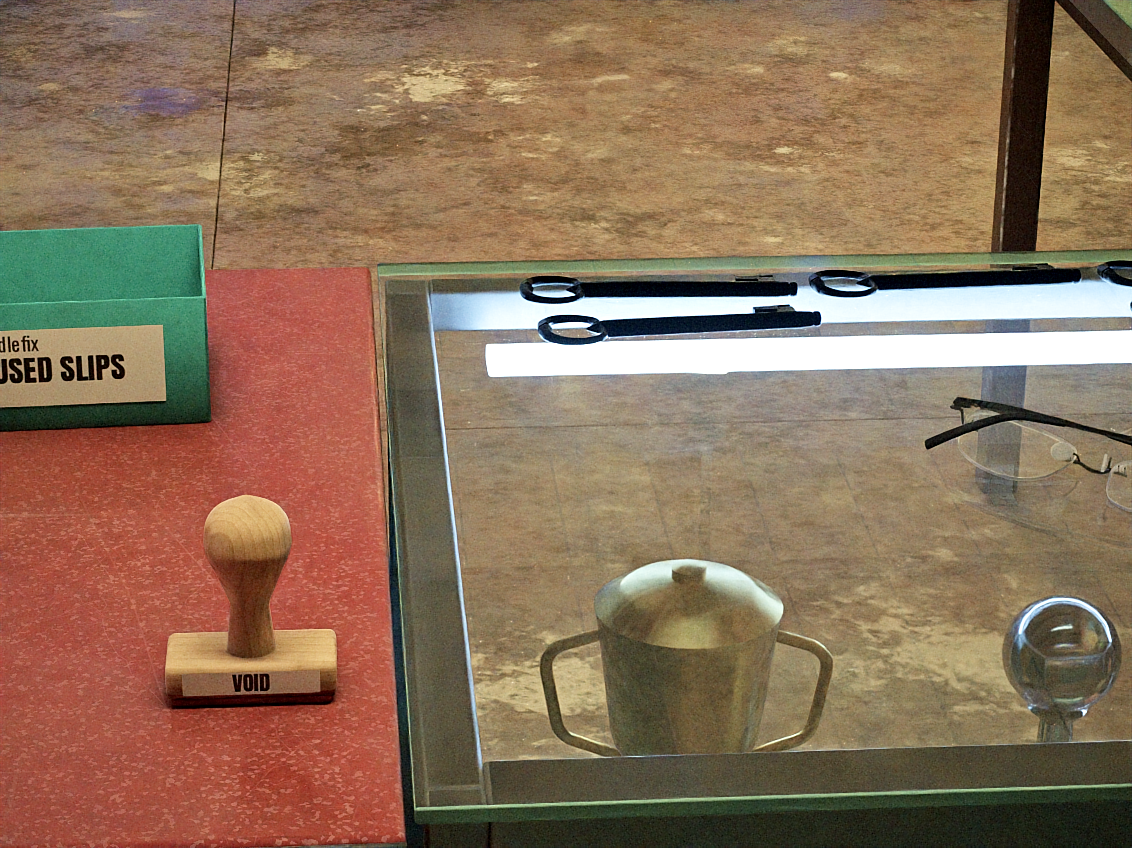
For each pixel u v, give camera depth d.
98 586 1.151
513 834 1.008
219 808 0.994
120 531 1.199
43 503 1.224
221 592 1.147
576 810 1.002
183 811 0.992
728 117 5.025
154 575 1.161
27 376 1.285
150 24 5.550
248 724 1.049
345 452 1.276
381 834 0.980
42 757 1.025
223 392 1.339
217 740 1.038
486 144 4.868
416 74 5.252
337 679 1.081
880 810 1.017
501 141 4.885
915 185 4.688
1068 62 5.367
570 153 4.827
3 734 1.040
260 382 1.351
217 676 1.054
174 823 0.985
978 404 1.272
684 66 5.318
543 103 5.092
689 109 5.067
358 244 4.398
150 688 1.073
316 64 5.306
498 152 4.828
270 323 1.421
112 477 1.249
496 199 4.602
